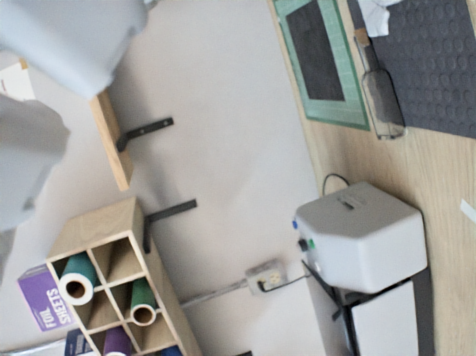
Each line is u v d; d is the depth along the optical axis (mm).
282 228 1131
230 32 989
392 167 666
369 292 610
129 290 939
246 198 1089
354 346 796
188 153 1030
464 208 498
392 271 606
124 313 838
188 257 1088
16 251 978
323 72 808
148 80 970
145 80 968
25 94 904
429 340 671
